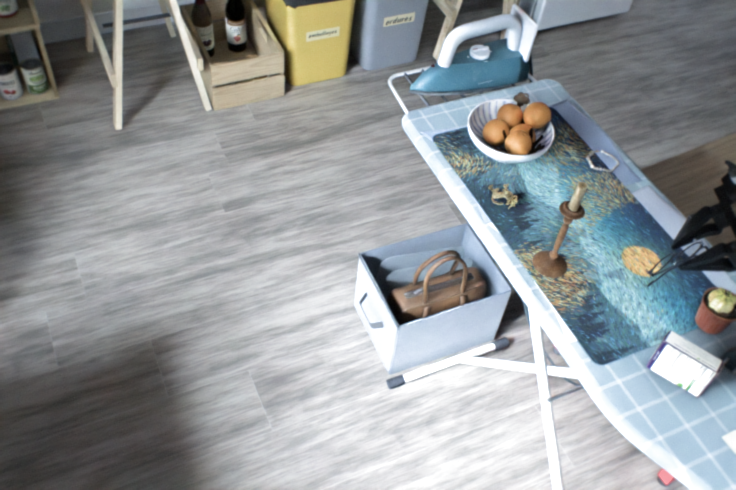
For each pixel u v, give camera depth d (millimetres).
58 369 2033
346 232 2435
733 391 1154
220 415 1985
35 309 2150
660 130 2903
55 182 2474
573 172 1443
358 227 2453
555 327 1207
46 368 2032
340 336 2175
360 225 2460
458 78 1581
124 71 2872
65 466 1863
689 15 3463
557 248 1249
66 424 1934
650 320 1227
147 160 2574
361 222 2469
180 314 2179
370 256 2098
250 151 2643
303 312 2219
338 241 2408
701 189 1641
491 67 1590
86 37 2905
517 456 1977
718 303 1177
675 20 3425
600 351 1180
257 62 2687
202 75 2795
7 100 2699
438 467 1940
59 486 1829
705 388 1119
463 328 2074
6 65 2661
